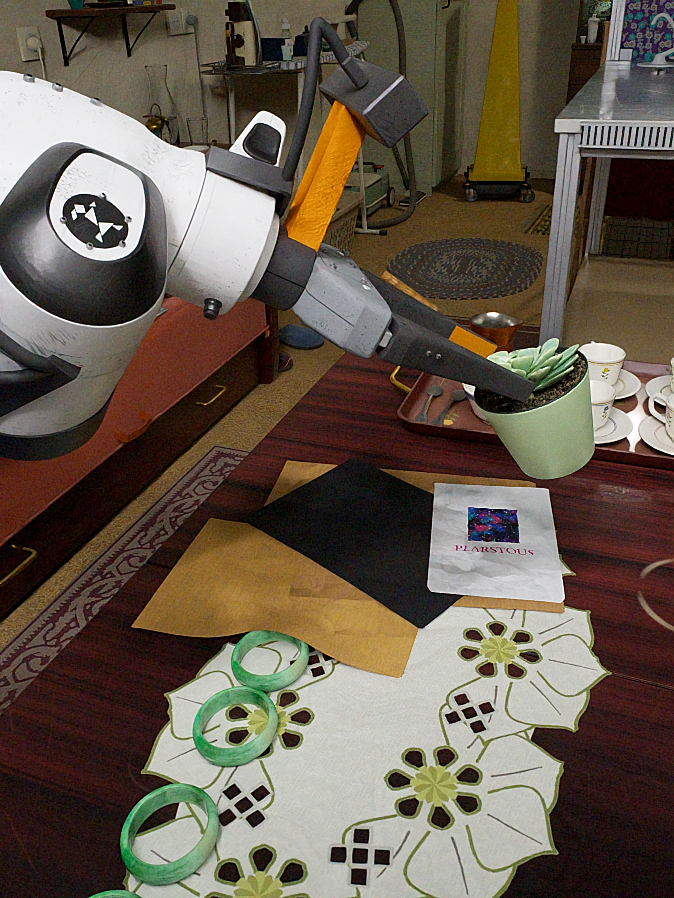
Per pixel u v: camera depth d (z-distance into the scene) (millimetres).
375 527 852
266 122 521
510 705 643
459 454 986
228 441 2266
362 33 4447
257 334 2394
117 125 457
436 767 594
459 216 4331
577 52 4265
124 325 408
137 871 517
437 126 4548
